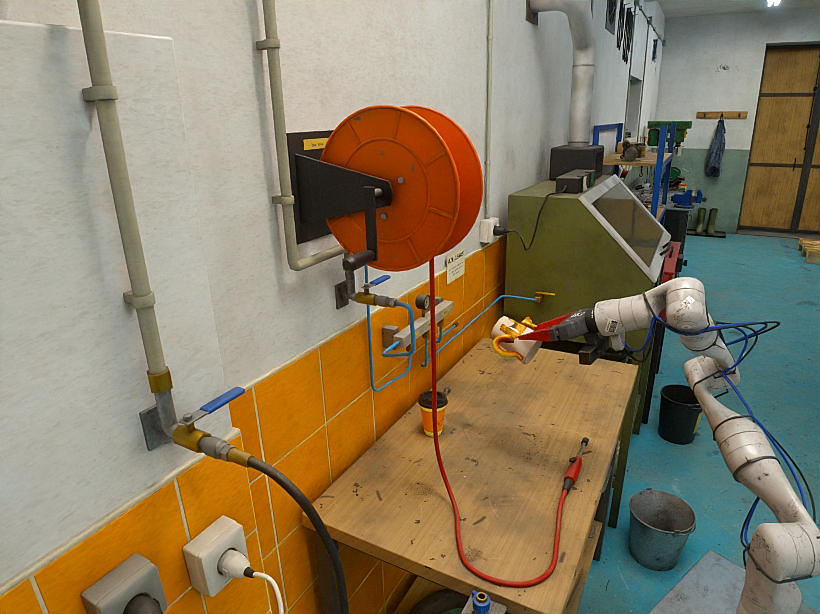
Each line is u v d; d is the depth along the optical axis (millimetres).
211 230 880
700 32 7032
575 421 1493
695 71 7208
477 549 1058
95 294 617
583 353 1105
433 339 1077
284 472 1135
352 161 986
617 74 4206
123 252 641
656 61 6796
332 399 1259
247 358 999
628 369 1785
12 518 565
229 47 854
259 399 1034
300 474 1188
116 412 663
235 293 949
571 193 2017
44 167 546
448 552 1053
